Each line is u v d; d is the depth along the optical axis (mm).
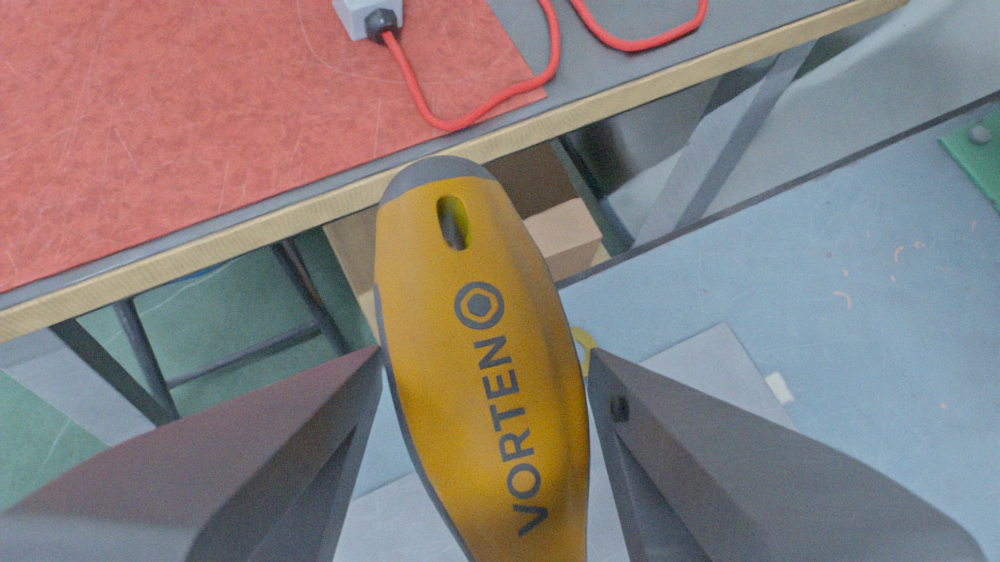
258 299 1255
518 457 122
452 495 125
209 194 418
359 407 130
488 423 122
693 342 406
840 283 432
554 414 125
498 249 131
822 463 88
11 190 409
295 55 465
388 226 137
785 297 425
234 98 447
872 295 430
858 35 670
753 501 79
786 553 70
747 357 405
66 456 1122
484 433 122
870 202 458
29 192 409
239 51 463
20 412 1143
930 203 462
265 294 1260
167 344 1209
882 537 72
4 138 422
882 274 437
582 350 400
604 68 485
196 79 451
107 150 425
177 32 465
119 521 72
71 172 417
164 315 1229
